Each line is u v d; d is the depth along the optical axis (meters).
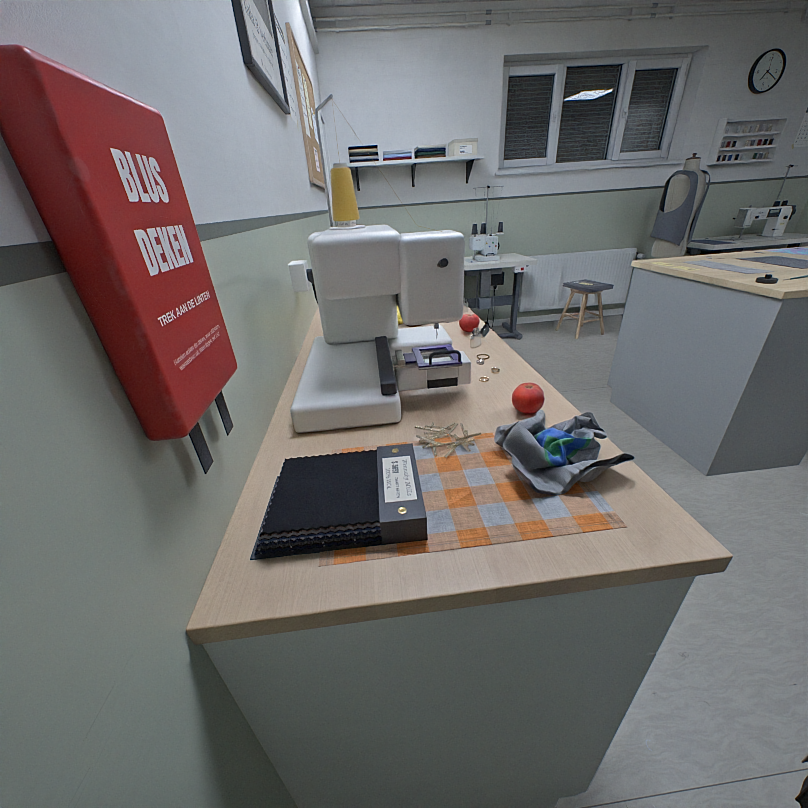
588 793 0.884
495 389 0.821
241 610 0.400
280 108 1.227
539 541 0.455
